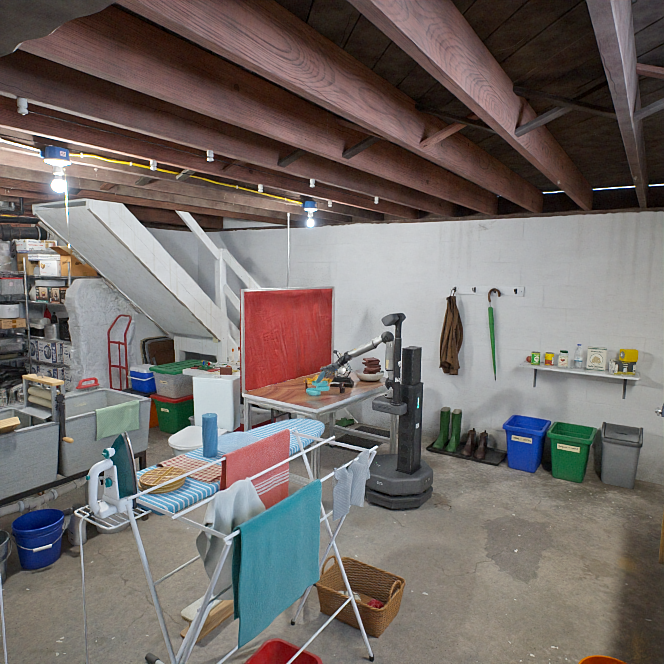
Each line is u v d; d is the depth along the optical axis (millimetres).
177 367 5235
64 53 1276
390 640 2331
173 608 2531
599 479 4187
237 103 1795
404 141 2055
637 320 4082
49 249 6635
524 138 2104
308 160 2839
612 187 4181
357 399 3869
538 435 4207
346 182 3195
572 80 1869
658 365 4032
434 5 1236
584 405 4362
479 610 2546
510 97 1874
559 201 4420
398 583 2442
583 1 1327
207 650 2256
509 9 1370
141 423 3289
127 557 2972
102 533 3236
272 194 3815
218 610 2497
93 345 5682
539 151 2368
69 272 5895
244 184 3553
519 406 4671
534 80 1873
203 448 2248
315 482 1702
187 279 4883
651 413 4092
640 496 3877
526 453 4292
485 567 2918
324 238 5681
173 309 5116
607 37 1124
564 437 4072
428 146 2206
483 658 2230
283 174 3284
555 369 4228
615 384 4214
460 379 4960
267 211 4985
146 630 2375
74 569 2847
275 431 2622
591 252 4216
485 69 1603
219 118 1767
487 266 4704
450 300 4843
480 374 4844
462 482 4092
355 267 5495
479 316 4793
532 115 2193
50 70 1631
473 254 4766
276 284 6135
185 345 5804
